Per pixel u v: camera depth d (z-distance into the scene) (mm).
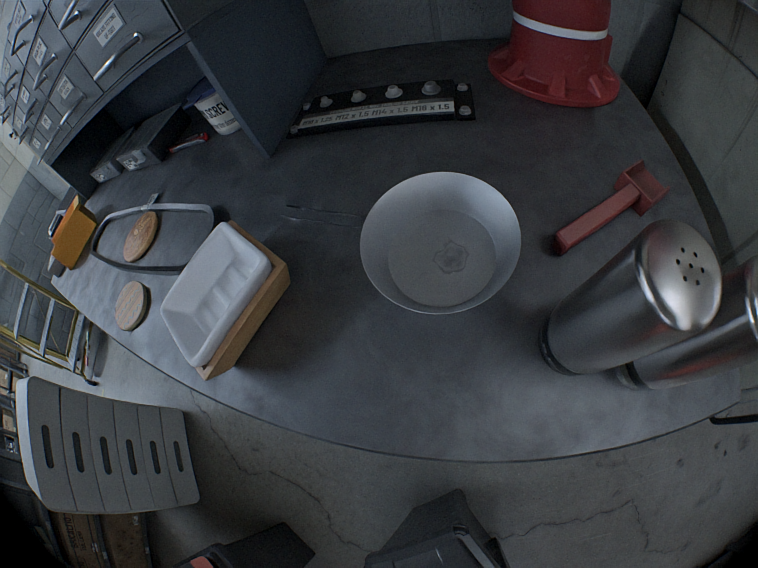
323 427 172
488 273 209
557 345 136
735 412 421
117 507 303
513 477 681
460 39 446
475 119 307
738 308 52
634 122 263
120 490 378
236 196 327
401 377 184
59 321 1230
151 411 799
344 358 199
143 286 279
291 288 241
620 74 418
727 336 55
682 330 55
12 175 769
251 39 281
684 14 216
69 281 359
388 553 345
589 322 102
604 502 506
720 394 98
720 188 244
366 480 770
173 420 893
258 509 711
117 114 587
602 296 93
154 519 590
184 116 495
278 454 859
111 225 401
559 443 134
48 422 264
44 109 223
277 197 307
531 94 309
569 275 196
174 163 435
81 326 1133
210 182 361
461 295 205
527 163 261
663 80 345
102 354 1260
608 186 227
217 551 325
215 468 824
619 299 80
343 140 335
